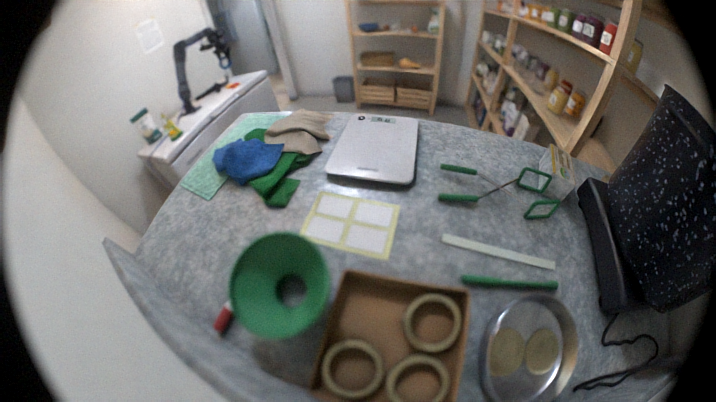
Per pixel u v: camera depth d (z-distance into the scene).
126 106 0.690
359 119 0.480
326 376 0.185
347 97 2.350
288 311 0.230
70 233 0.114
